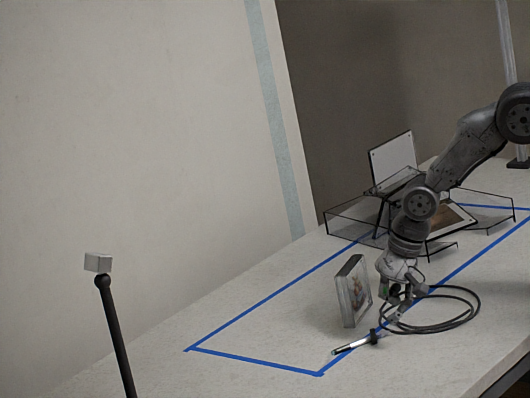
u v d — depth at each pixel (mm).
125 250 2535
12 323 2336
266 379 2155
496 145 2020
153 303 2603
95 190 2465
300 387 2101
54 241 2397
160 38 2569
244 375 2188
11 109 2303
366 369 2117
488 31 3605
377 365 2123
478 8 3599
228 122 2737
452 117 3802
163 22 2573
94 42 2439
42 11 2341
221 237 2744
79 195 2436
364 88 3991
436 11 3700
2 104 2287
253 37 2779
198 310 2518
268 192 2851
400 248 2113
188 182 2656
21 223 2336
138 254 2562
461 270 2448
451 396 1969
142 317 2582
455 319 2230
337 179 4216
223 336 2368
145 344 2406
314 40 4058
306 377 2132
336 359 2176
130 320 2558
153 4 2549
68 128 2405
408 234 2100
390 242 2128
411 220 2093
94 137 2454
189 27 2629
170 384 2212
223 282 2758
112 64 2477
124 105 2507
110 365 2344
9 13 2286
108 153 2484
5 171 2302
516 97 1970
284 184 2891
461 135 2025
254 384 2146
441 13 3690
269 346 2283
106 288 1975
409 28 3787
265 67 2815
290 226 2916
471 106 3740
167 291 2631
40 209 2367
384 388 2038
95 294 2483
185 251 2663
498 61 3620
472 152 2028
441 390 1994
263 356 2247
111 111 2483
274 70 2839
